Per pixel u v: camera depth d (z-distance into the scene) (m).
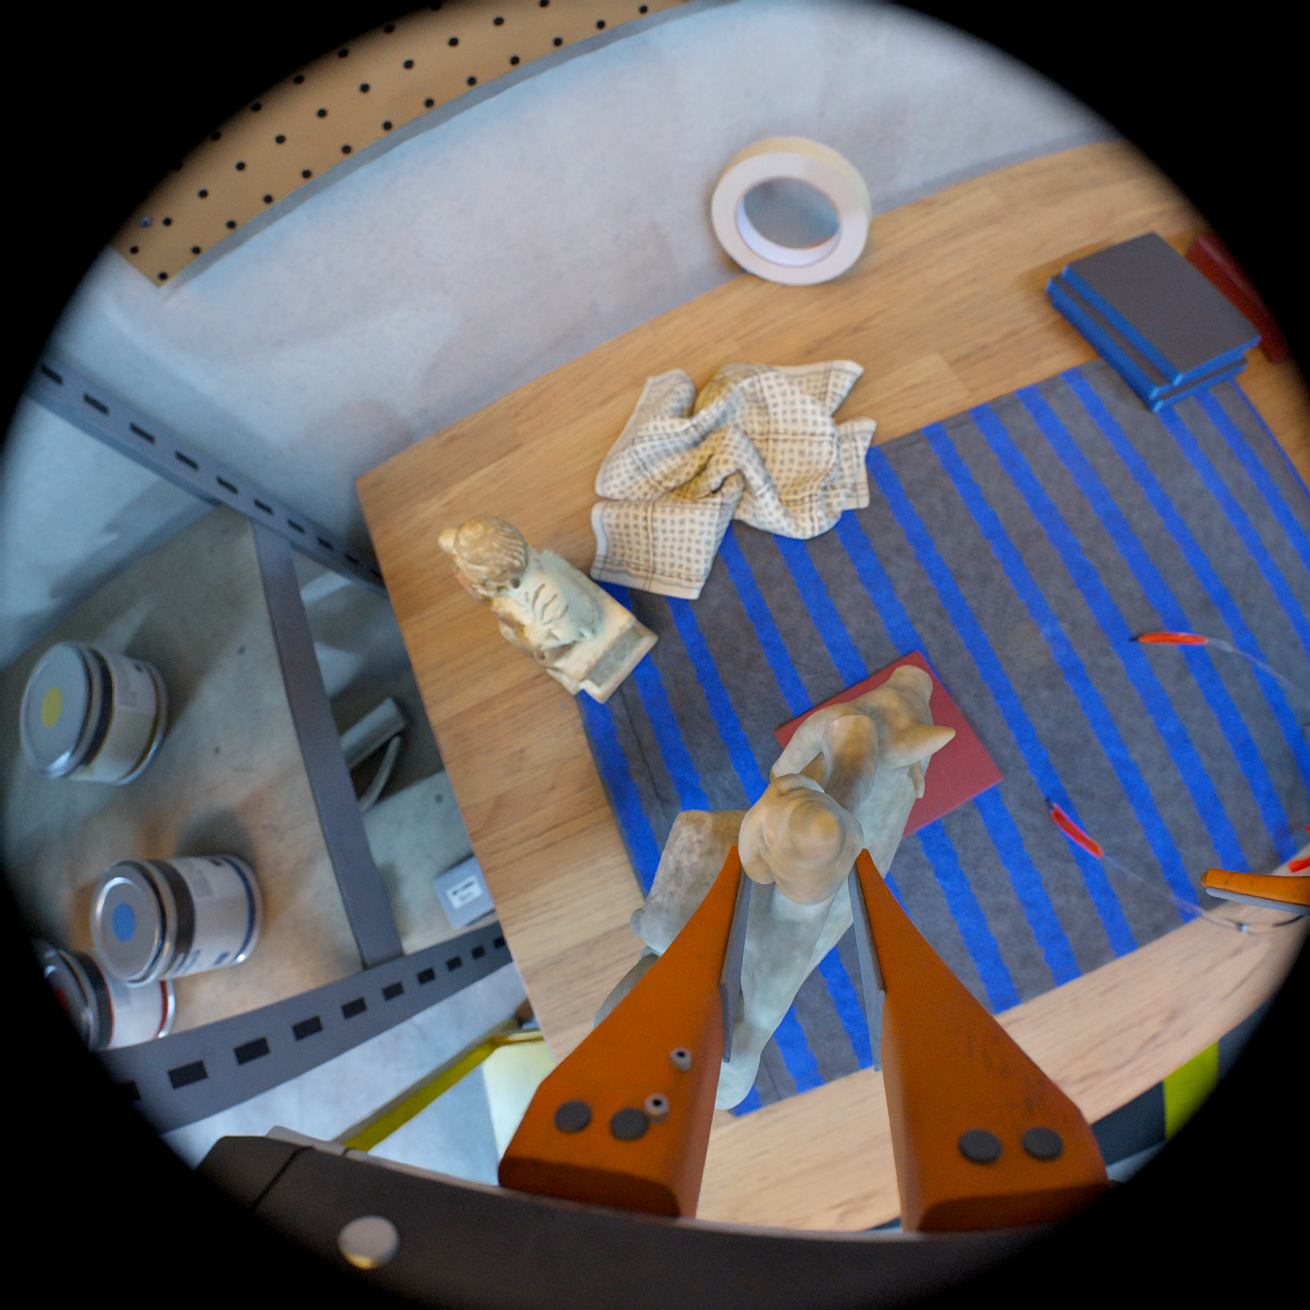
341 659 0.804
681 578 0.414
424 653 0.451
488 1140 1.160
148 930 0.294
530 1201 0.053
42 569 0.436
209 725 0.405
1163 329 0.360
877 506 0.409
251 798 0.385
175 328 0.338
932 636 0.383
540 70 0.301
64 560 0.443
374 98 0.261
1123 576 0.368
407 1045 1.237
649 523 0.403
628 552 0.427
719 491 0.400
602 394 0.477
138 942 0.294
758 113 0.375
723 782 0.385
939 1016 0.078
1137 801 0.337
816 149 0.361
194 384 0.379
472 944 0.459
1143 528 0.373
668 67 0.325
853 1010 0.340
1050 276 0.432
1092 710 0.354
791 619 0.402
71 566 0.453
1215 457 0.373
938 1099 0.063
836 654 0.391
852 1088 0.334
